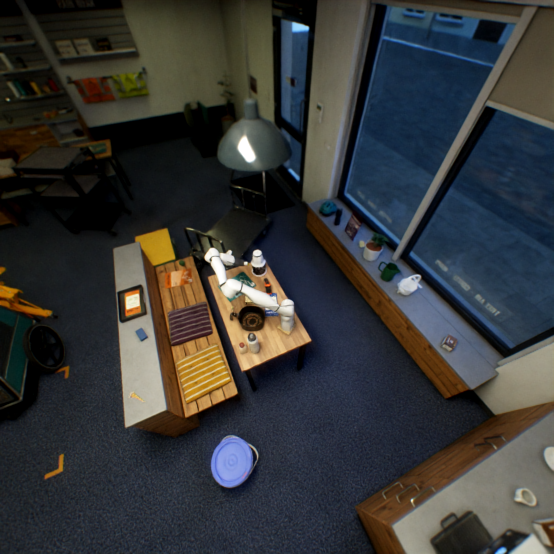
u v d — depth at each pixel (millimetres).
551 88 1255
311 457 2043
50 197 3229
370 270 2636
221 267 1610
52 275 3283
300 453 2060
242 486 1938
